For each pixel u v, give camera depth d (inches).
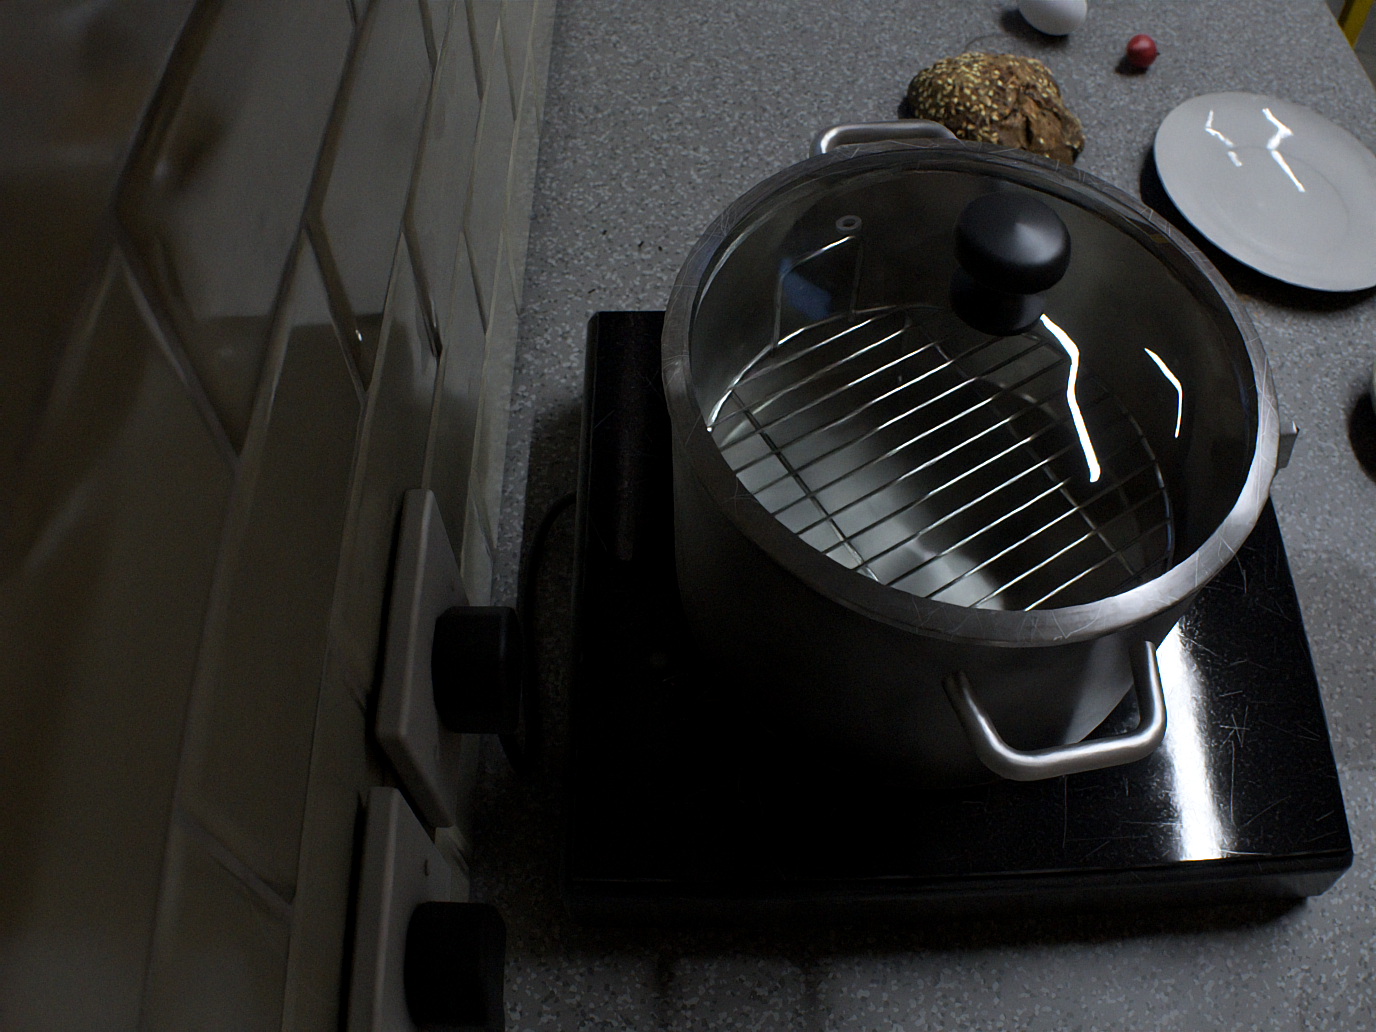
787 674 16.84
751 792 18.56
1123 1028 18.93
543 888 20.32
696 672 19.59
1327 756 18.67
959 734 16.50
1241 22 33.09
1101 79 31.29
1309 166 29.40
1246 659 19.61
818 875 17.88
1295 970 19.29
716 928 19.98
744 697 18.69
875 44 31.83
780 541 14.43
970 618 13.88
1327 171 29.21
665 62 31.35
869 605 14.02
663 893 17.96
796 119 30.13
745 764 18.79
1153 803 18.36
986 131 28.20
